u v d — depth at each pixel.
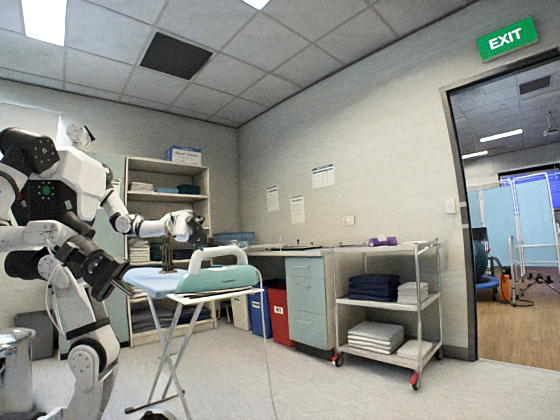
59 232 0.569
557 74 3.829
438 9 1.751
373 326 1.945
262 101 3.242
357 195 2.450
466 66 1.720
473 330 1.635
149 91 2.735
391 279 1.791
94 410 0.775
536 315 2.207
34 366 1.767
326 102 2.747
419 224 2.002
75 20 1.632
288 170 3.146
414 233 2.030
